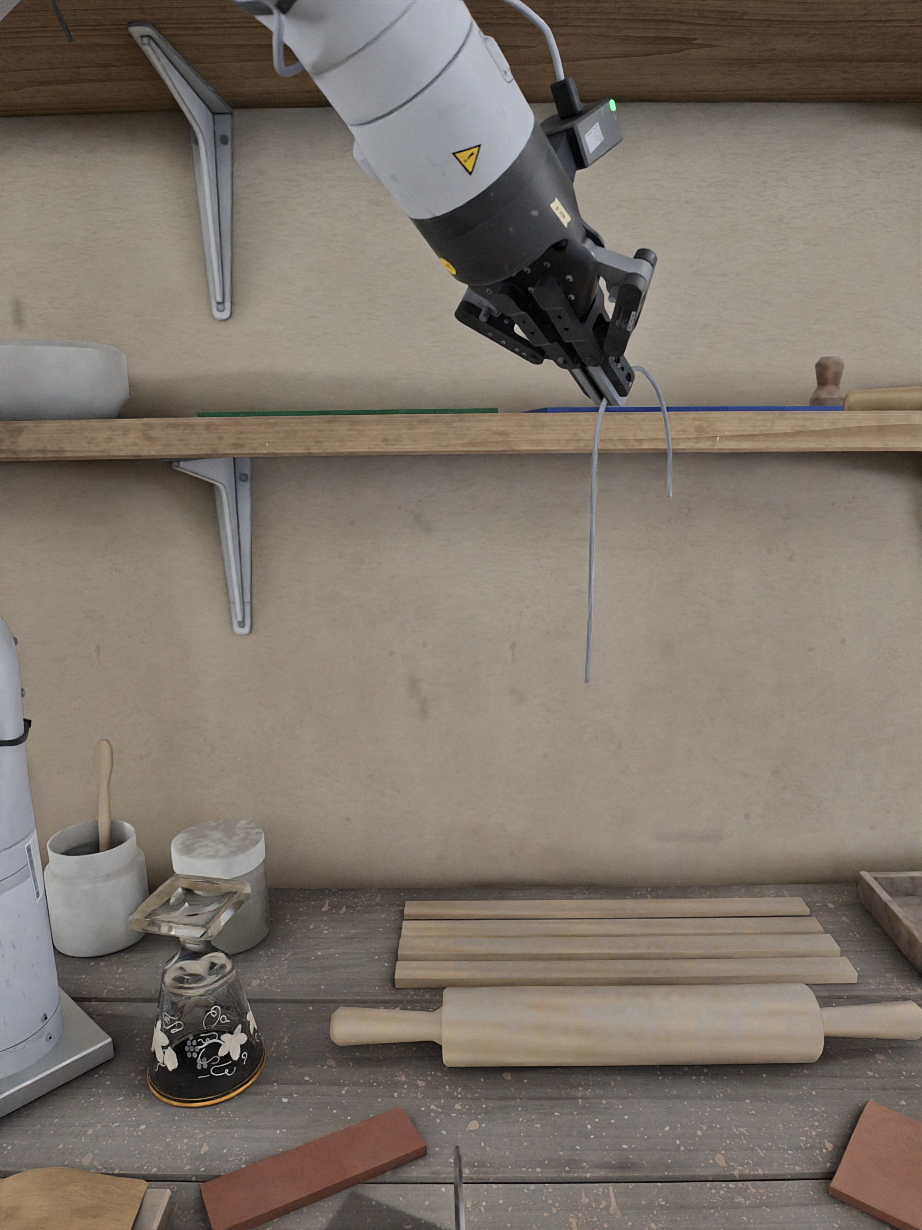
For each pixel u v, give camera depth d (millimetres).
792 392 807
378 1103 611
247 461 822
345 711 880
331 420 602
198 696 878
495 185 385
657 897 879
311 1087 626
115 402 697
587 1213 520
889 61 661
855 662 864
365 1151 559
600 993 643
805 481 825
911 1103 600
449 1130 586
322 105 750
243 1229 509
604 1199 530
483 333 508
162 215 778
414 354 803
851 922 827
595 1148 569
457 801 900
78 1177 515
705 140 760
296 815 906
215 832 815
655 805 899
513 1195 534
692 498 829
